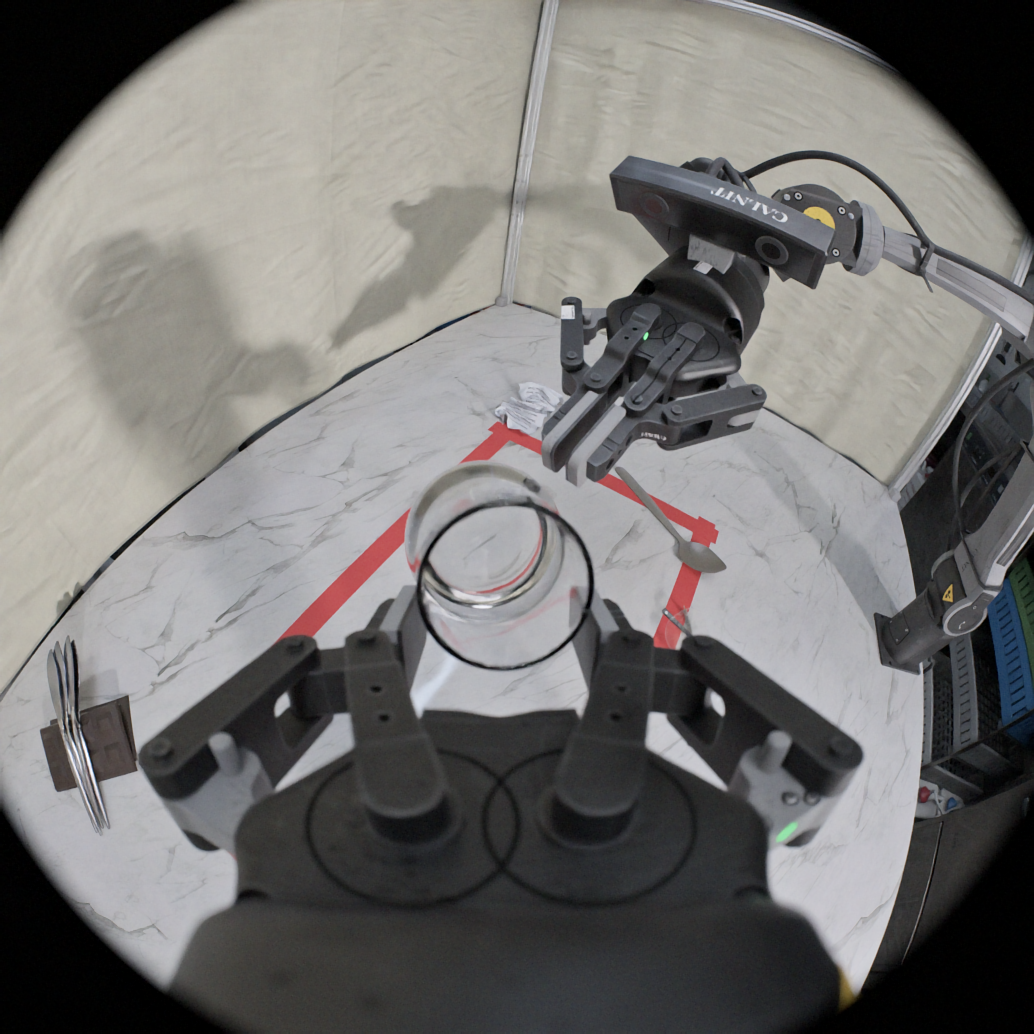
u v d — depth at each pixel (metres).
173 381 0.317
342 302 0.488
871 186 0.317
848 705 0.315
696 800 0.050
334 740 0.264
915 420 0.500
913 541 1.203
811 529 0.482
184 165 0.187
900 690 0.324
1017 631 0.512
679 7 0.236
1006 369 1.107
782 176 0.397
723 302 0.184
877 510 0.545
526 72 0.430
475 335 0.695
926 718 0.778
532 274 0.773
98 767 0.175
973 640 0.794
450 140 0.438
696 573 0.410
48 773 0.148
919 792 0.603
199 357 0.335
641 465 0.511
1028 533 0.170
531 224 0.691
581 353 0.197
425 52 0.283
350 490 0.426
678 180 0.155
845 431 0.608
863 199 0.341
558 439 0.177
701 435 0.191
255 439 1.059
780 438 0.624
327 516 0.399
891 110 0.190
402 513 0.414
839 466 0.608
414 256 0.542
